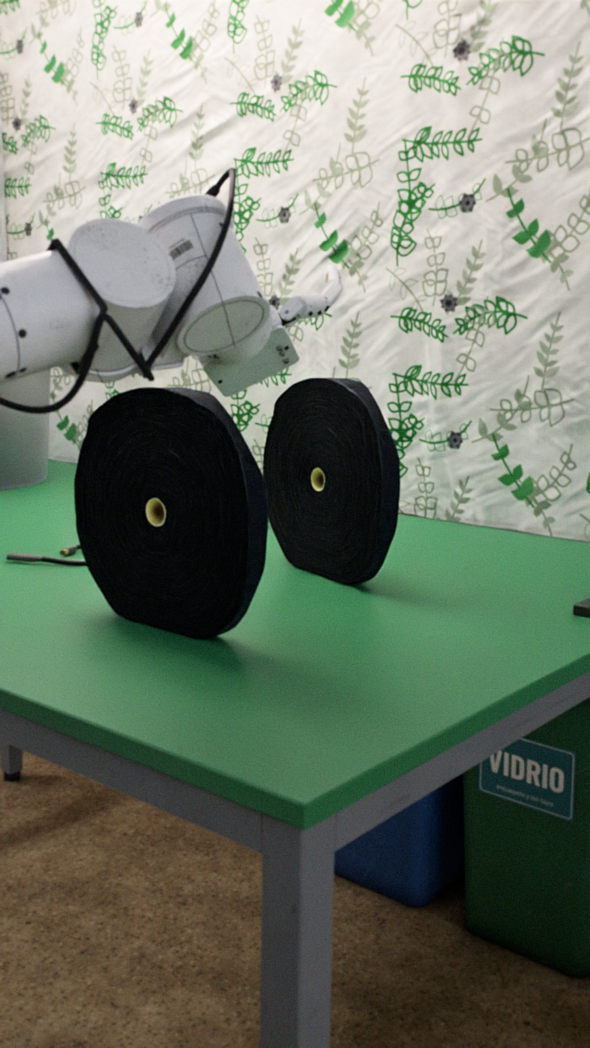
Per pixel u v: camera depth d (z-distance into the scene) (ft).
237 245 2.621
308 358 5.771
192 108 6.070
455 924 6.150
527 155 4.829
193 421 3.157
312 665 3.055
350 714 2.683
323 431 4.005
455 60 4.972
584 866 5.518
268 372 3.150
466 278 5.102
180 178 6.216
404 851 6.254
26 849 6.925
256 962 5.759
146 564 3.383
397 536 4.917
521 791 5.664
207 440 3.129
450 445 5.273
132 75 6.339
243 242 5.949
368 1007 5.409
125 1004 5.406
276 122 5.687
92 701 2.748
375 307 5.451
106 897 6.371
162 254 2.478
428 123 5.122
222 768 2.352
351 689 2.863
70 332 2.342
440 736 2.580
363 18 5.269
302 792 2.240
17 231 7.226
